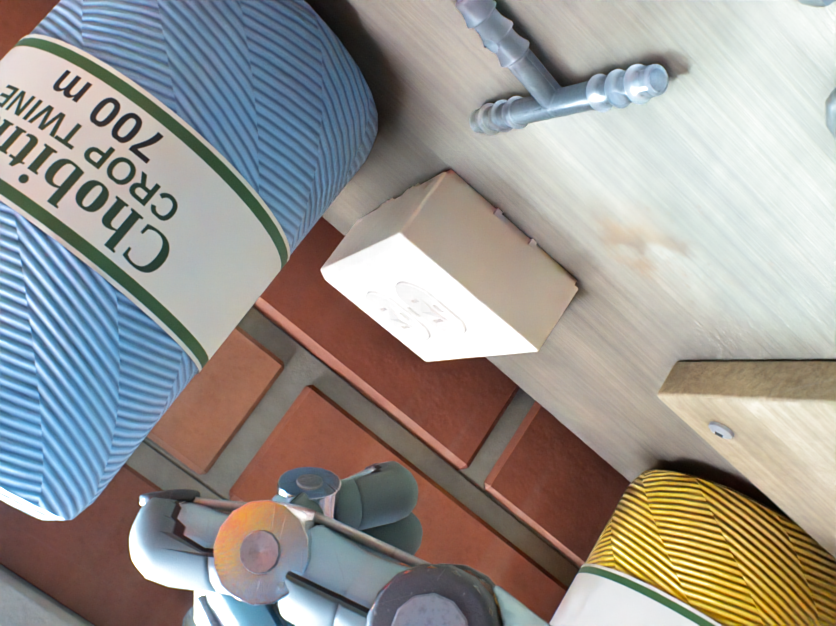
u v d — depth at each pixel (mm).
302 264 500
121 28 287
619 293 362
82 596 450
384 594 165
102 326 274
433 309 382
